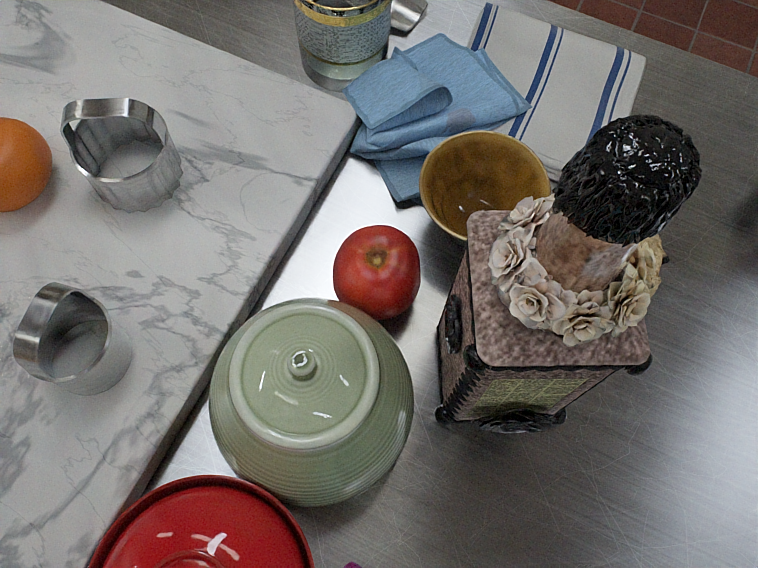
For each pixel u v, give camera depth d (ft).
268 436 1.086
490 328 0.979
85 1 1.780
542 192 1.468
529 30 1.799
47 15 1.757
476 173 1.579
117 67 1.695
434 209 1.467
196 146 1.607
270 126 1.635
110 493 1.289
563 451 1.423
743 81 1.830
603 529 1.363
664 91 1.810
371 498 1.376
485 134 1.516
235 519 1.108
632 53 1.814
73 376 1.230
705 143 1.746
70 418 1.344
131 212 1.532
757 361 1.513
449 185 1.571
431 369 1.488
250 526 1.107
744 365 1.508
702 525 1.370
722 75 1.836
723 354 1.517
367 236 1.411
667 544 1.354
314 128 1.635
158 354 1.401
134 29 1.746
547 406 1.293
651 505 1.384
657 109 1.786
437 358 1.498
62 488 1.291
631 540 1.356
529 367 0.992
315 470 1.129
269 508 1.166
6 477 1.296
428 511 1.369
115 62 1.701
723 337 1.534
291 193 1.562
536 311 0.910
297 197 1.558
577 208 0.736
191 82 1.682
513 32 1.802
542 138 1.708
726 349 1.522
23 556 1.242
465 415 1.358
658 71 1.837
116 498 1.286
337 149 1.621
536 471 1.405
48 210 1.529
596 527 1.364
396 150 1.635
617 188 0.680
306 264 1.582
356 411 1.106
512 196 1.556
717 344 1.527
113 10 1.769
